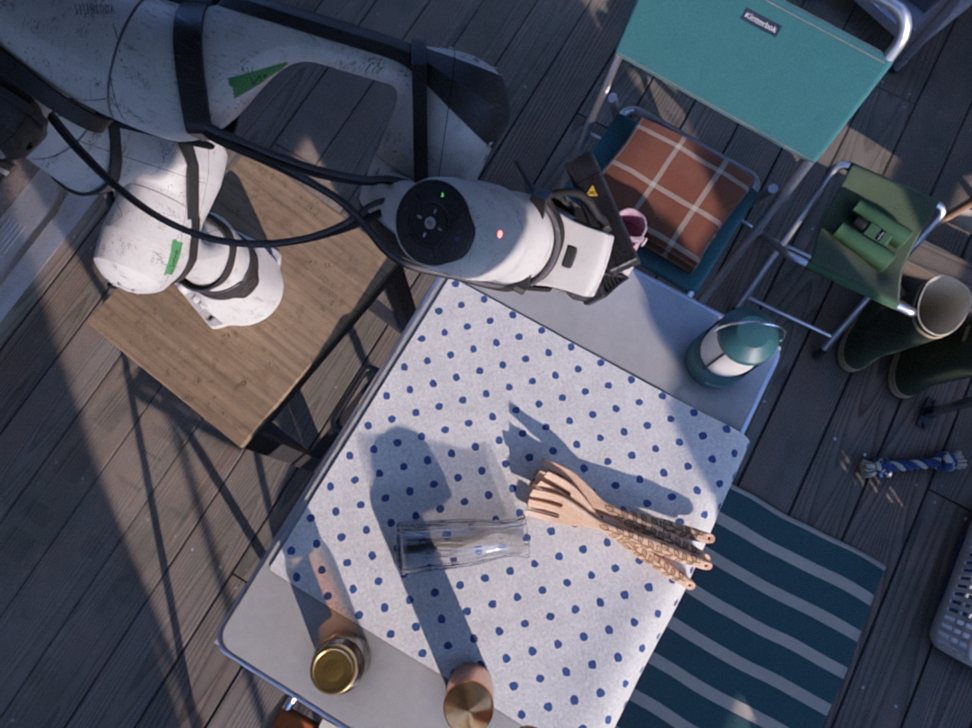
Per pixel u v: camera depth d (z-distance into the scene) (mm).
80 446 1835
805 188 2035
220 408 1215
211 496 1805
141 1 546
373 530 1104
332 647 972
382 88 2106
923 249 1861
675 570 1074
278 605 1079
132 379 1880
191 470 1821
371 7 2181
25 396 1866
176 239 912
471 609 1076
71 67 538
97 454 1830
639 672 1073
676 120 2087
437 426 1146
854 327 1876
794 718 1682
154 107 556
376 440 1139
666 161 1465
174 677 1698
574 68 2129
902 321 1601
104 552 1769
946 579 1761
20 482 1810
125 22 532
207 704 1684
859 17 2182
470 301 1200
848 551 1779
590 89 2115
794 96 1299
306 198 1315
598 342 1187
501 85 599
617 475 1129
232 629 1070
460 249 548
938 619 1717
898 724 1685
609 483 1125
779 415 1869
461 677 954
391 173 603
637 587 1084
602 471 1130
